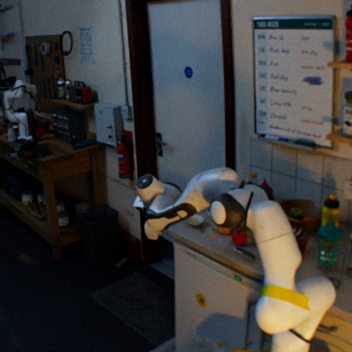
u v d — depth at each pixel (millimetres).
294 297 1030
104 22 3227
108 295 2979
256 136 2241
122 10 3013
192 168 2875
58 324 2709
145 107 3080
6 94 3597
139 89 3029
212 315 1871
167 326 2585
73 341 2534
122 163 3224
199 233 1941
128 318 2705
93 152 3535
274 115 2104
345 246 1649
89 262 3446
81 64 3626
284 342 1076
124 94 3151
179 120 2897
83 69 3614
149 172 3188
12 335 2619
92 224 3293
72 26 3632
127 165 3234
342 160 1819
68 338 2565
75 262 3474
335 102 1807
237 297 1716
